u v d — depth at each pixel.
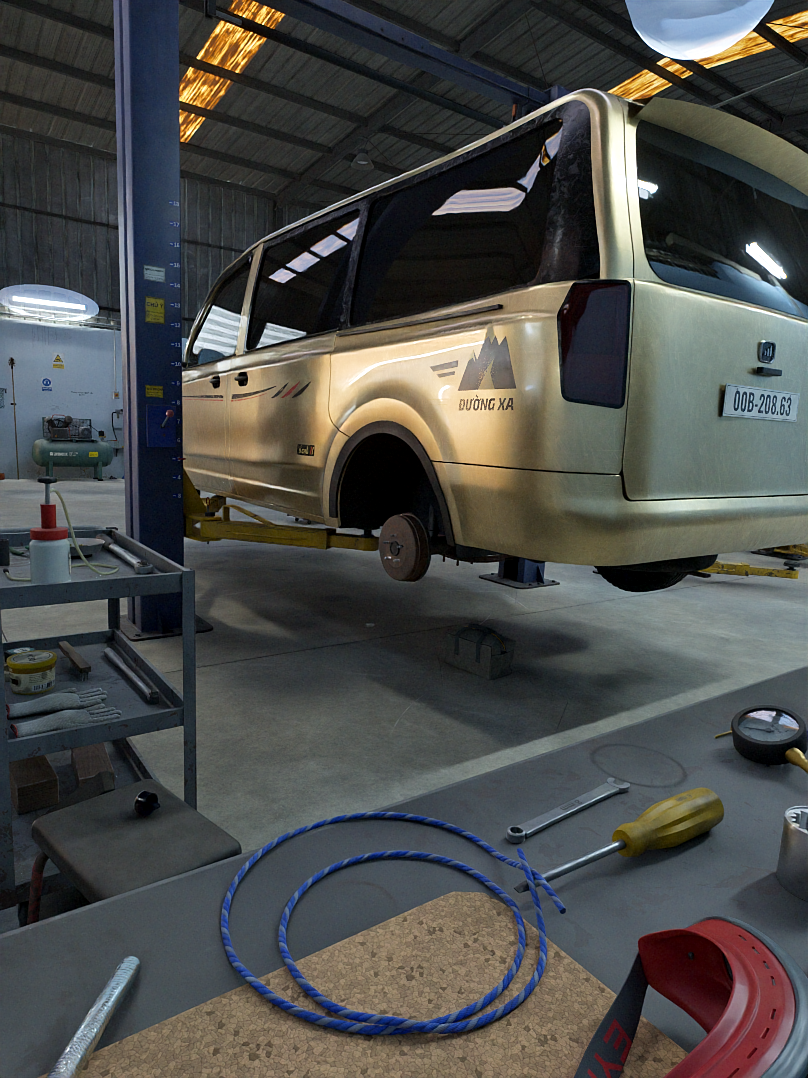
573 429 2.138
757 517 2.583
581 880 0.469
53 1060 0.321
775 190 2.965
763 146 2.437
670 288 2.170
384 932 0.407
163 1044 0.327
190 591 1.601
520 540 2.304
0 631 1.386
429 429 2.595
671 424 2.250
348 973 0.375
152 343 3.598
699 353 2.297
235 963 0.376
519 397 2.224
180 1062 0.318
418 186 2.946
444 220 3.698
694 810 0.513
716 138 2.345
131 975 0.361
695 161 2.760
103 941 0.395
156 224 3.521
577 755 0.655
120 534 2.089
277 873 0.463
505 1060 0.327
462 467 2.470
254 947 0.396
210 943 0.398
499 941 0.404
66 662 2.022
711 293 2.330
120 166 3.582
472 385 2.406
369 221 3.203
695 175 2.899
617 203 2.105
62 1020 0.343
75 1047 0.312
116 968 0.366
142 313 3.548
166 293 3.600
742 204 3.143
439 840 0.508
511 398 2.247
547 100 4.974
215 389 4.347
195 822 1.365
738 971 0.292
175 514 3.804
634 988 0.351
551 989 0.370
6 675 1.851
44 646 2.116
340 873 0.465
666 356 2.186
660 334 2.156
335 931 0.412
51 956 0.383
